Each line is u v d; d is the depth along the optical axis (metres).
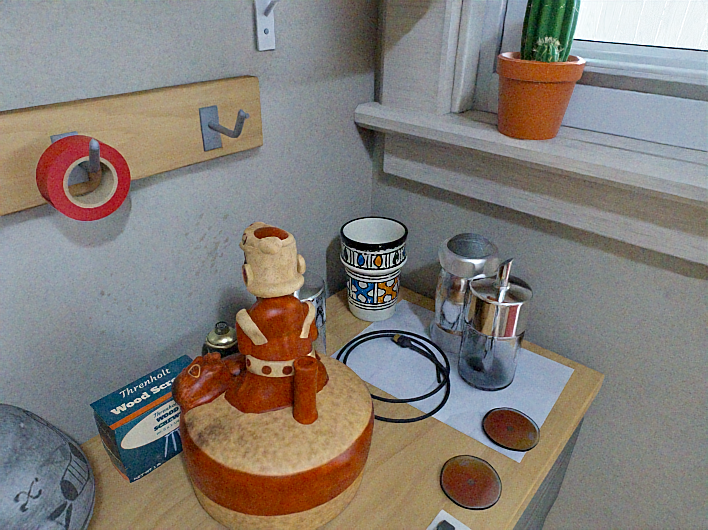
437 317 0.617
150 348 0.540
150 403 0.440
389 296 0.652
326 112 0.622
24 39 0.363
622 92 0.530
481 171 0.602
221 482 0.371
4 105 0.368
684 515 0.615
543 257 0.610
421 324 0.667
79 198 0.398
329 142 0.644
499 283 0.516
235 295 0.609
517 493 0.451
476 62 0.613
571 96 0.563
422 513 0.433
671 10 3.662
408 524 0.424
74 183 0.403
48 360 0.458
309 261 0.694
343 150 0.670
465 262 0.554
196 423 0.396
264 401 0.396
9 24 0.354
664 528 0.639
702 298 0.513
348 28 0.603
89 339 0.482
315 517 0.395
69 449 0.346
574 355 0.631
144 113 0.430
